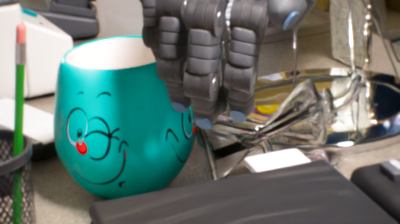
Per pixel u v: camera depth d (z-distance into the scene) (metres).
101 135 0.881
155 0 0.786
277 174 0.581
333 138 1.014
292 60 1.288
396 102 1.101
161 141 0.891
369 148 1.007
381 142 1.010
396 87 1.137
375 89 1.145
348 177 0.954
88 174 0.899
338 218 0.525
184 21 0.784
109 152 0.883
